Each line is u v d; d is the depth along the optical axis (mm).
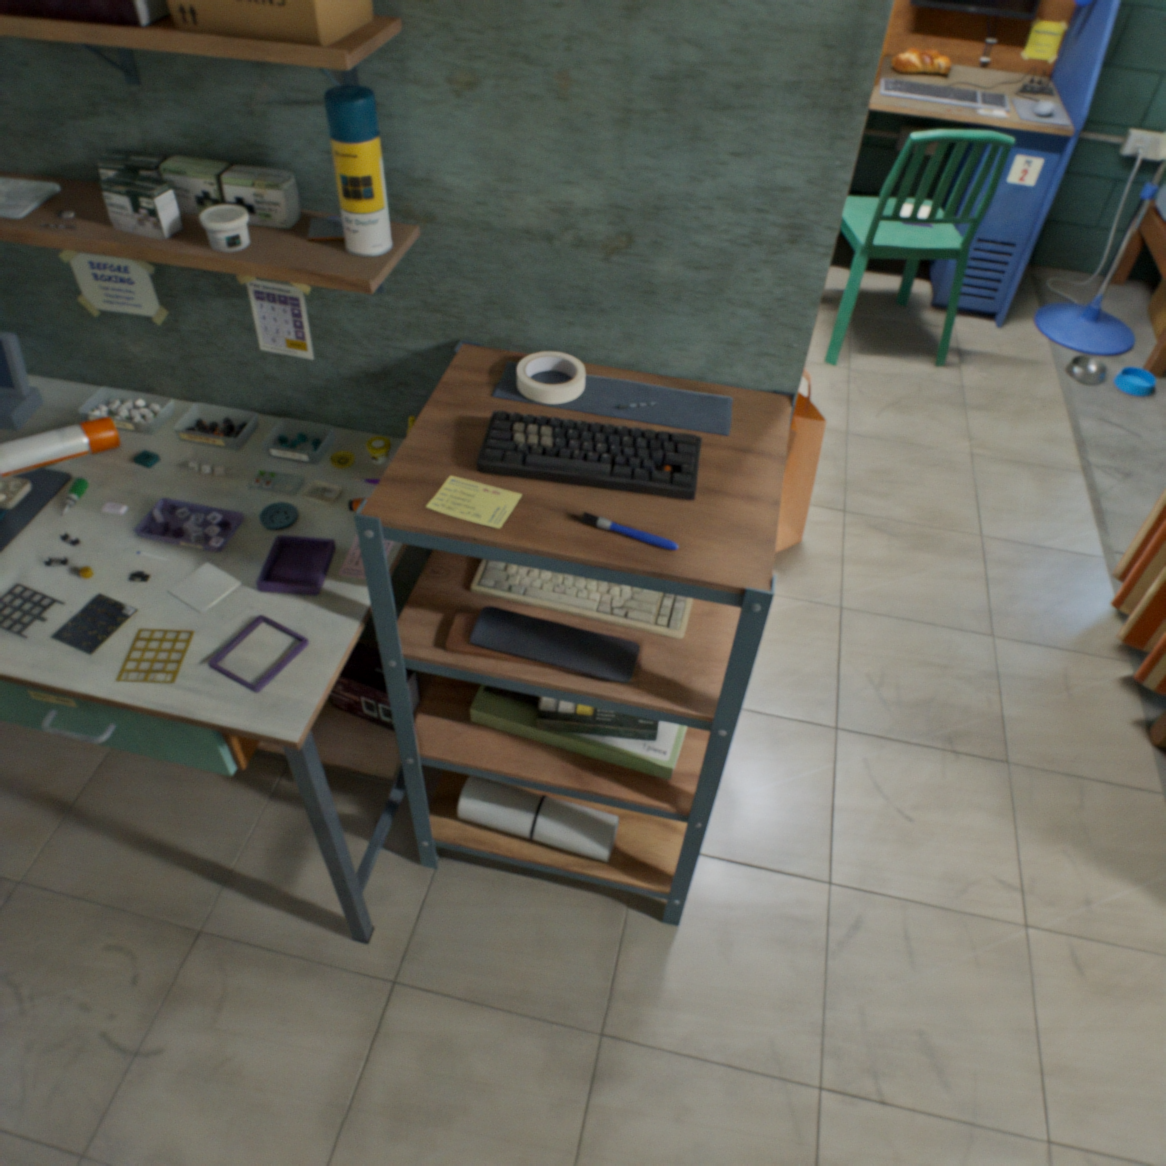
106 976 1678
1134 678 2141
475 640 1346
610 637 1350
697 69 1102
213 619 1318
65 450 1505
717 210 1220
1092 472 2874
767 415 1351
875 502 2726
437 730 1582
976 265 3369
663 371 1418
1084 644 2361
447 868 1860
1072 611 2443
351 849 1880
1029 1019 1693
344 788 1979
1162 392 3221
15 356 1575
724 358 1378
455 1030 1642
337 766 1826
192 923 1757
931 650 2325
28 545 1407
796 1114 1567
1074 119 2974
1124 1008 1712
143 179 1249
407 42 1154
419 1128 1529
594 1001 1689
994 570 2541
